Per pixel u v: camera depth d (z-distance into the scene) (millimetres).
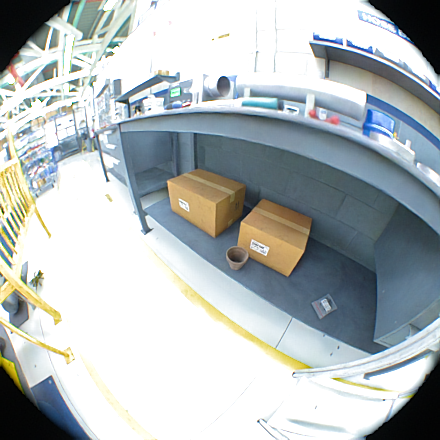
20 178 577
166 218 1114
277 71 631
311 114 169
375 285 621
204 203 876
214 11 463
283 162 953
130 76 1475
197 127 383
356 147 176
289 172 960
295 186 976
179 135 1470
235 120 305
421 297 126
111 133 1085
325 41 263
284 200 1085
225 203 894
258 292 688
